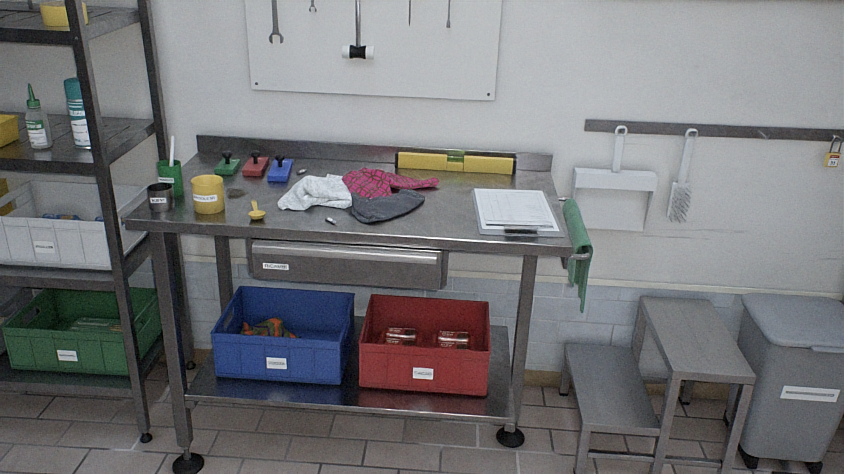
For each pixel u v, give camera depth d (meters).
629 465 2.392
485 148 2.386
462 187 2.211
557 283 2.572
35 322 2.520
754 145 2.318
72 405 2.595
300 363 2.222
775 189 2.374
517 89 2.296
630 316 2.607
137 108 2.418
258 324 2.469
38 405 2.592
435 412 2.153
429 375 2.204
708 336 2.316
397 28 2.230
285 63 2.302
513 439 2.457
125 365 2.370
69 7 1.836
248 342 2.203
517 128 2.350
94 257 2.208
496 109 2.328
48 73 2.390
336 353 2.196
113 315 2.649
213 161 2.349
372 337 2.487
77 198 2.457
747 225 2.433
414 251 1.888
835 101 2.243
